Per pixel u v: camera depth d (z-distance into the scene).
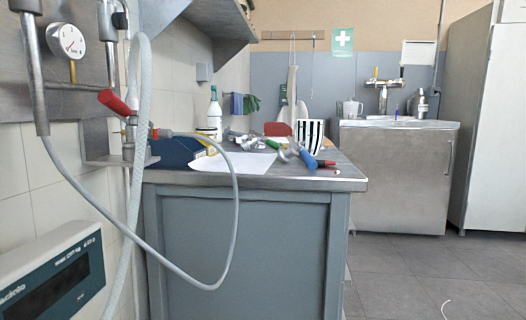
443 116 2.525
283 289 0.821
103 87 0.558
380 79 2.431
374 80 2.429
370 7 2.523
